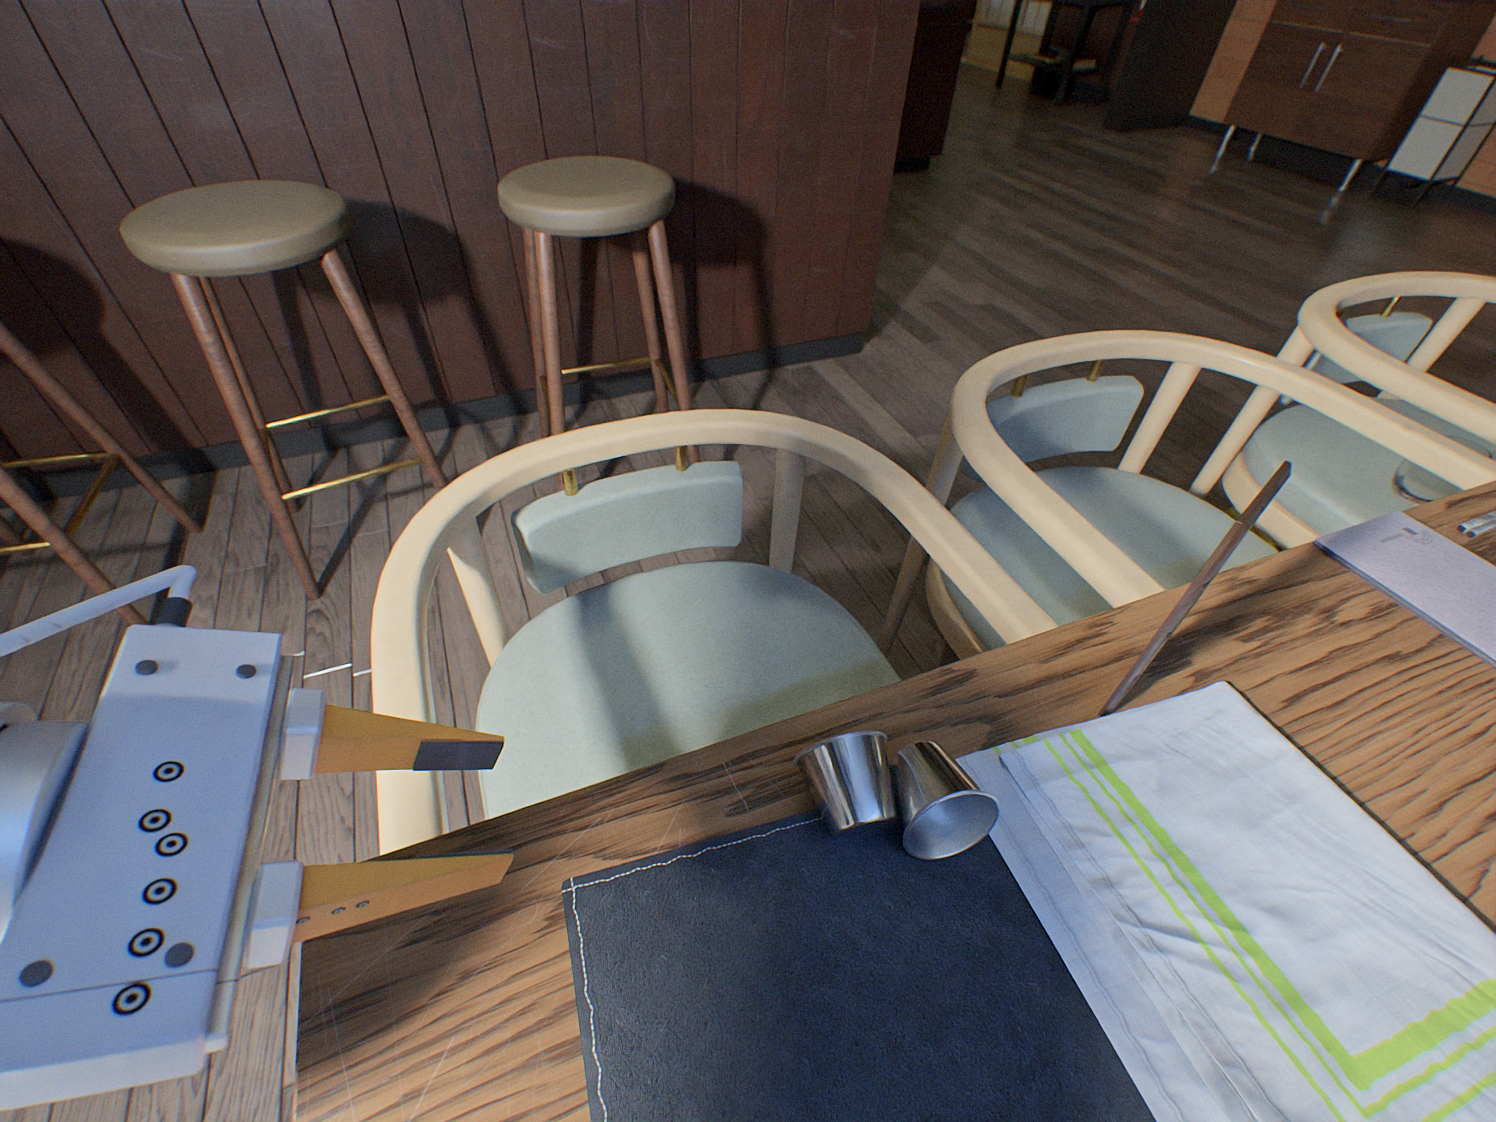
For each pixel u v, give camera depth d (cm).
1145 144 451.2
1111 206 359.5
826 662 87.1
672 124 168.8
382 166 153.2
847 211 200.5
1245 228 338.3
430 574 68.2
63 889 19.2
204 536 167.2
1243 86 414.6
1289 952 35.0
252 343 166.7
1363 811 40.2
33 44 123.5
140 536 166.8
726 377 225.7
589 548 88.9
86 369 158.1
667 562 163.6
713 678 85.0
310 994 33.4
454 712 133.5
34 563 159.7
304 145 146.0
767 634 90.2
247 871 22.2
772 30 163.4
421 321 177.5
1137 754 43.0
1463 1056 32.0
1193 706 45.5
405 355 181.6
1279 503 120.8
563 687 83.7
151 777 21.9
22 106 128.0
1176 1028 32.3
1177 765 42.5
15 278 143.5
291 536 142.5
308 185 127.1
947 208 352.4
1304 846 39.0
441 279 172.7
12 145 130.8
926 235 323.7
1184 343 103.2
